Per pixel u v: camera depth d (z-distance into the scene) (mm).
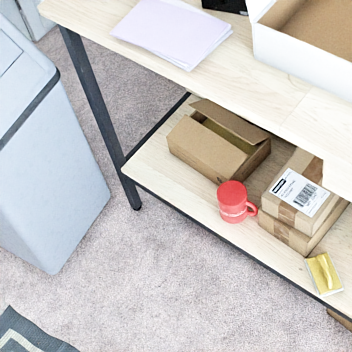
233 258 1807
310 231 1401
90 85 1442
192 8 1130
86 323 1758
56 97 1517
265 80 1022
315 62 953
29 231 1628
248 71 1040
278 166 1659
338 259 1477
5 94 1379
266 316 1689
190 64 1042
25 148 1480
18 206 1541
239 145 1676
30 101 1430
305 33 1068
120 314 1759
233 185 1536
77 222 1846
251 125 1650
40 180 1589
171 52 1062
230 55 1069
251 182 1643
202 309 1731
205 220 1598
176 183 1678
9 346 1747
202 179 1673
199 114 1737
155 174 1706
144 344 1696
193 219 1637
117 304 1779
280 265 1493
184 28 1093
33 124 1474
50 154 1587
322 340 1623
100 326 1747
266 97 1002
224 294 1746
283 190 1427
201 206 1624
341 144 926
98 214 1948
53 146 1585
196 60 1042
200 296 1754
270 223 1495
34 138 1498
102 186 1904
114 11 1187
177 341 1687
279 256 1507
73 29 1206
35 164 1542
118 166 1733
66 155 1657
